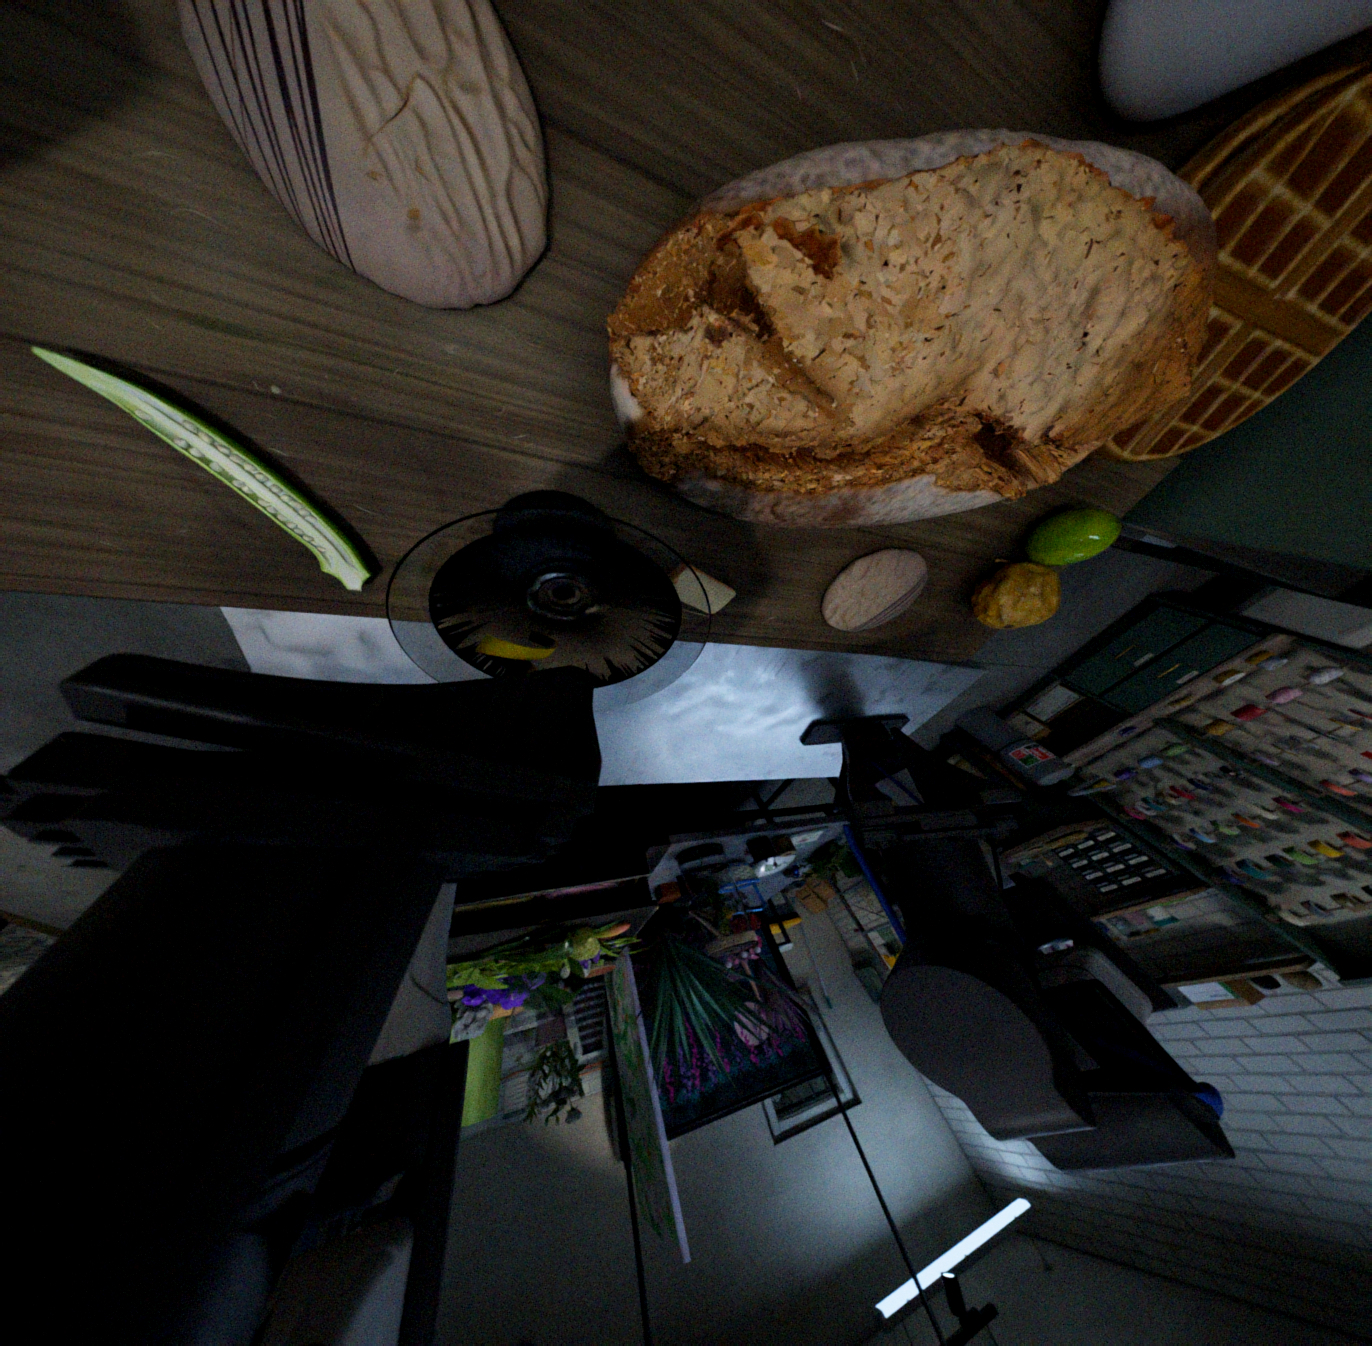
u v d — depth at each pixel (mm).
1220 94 150
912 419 167
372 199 135
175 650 1024
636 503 247
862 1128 2982
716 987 1561
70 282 141
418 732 110
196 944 65
